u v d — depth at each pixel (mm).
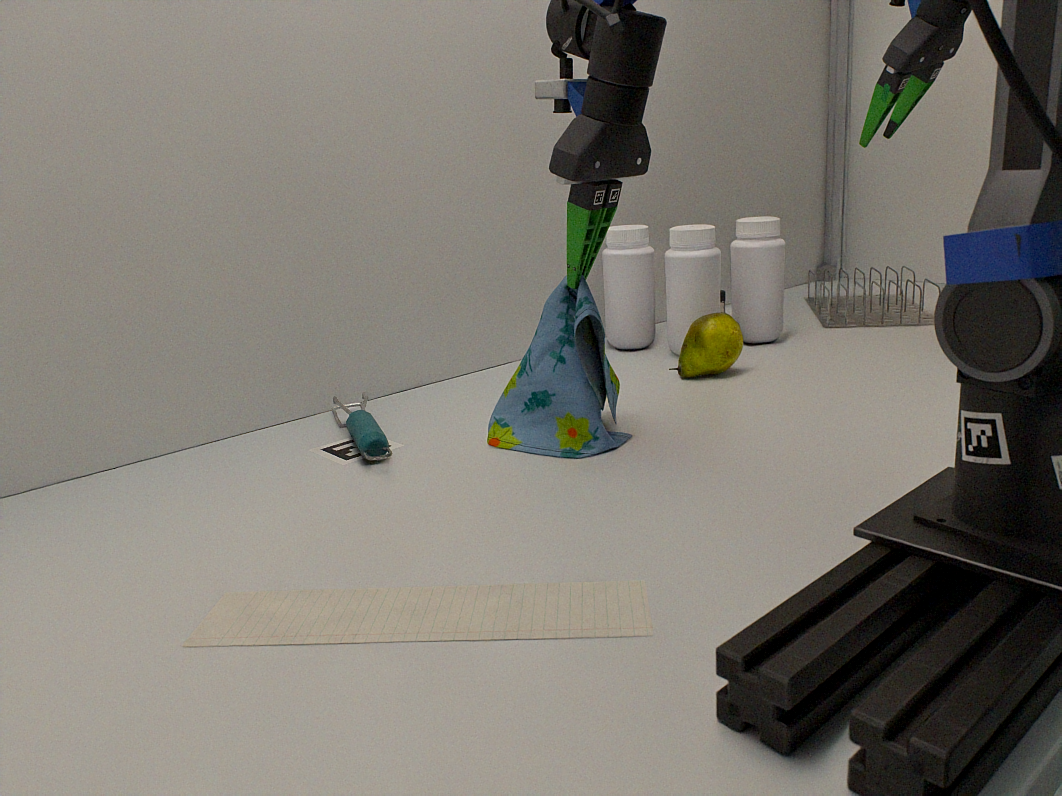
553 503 668
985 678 354
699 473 708
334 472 772
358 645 487
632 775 370
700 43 1301
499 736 401
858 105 1552
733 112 1382
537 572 558
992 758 348
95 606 555
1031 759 362
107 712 441
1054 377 431
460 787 370
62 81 746
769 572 536
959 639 383
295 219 910
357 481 746
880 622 414
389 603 530
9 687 470
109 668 481
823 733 387
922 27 909
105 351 805
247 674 466
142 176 802
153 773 393
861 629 401
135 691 458
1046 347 406
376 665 466
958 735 322
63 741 420
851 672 404
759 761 373
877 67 1511
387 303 1004
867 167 1566
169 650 496
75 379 792
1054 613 398
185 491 751
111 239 793
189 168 829
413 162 996
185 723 427
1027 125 408
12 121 726
